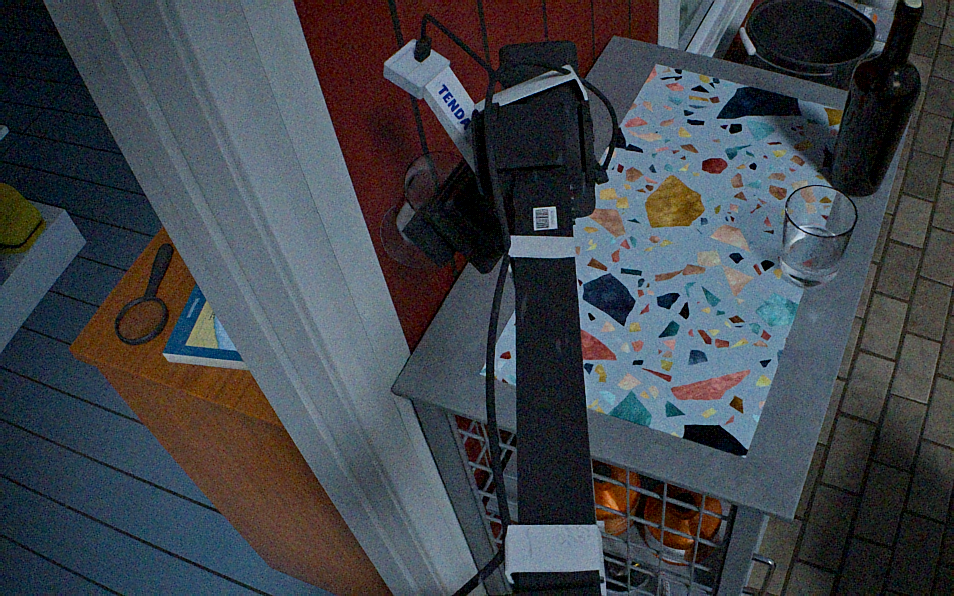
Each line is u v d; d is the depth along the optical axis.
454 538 1.365
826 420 2.182
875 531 2.041
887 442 2.154
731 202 1.123
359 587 1.817
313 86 0.679
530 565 0.356
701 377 0.995
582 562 0.360
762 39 1.968
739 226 1.103
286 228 0.704
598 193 1.130
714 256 1.079
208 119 0.586
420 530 1.207
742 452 0.950
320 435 0.983
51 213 2.345
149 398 1.307
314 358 0.851
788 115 1.207
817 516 2.060
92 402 2.209
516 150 0.522
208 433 1.340
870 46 1.841
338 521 1.474
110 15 0.510
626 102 1.220
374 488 1.103
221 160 0.622
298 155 0.694
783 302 1.046
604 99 0.617
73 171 2.642
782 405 0.980
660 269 1.069
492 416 0.398
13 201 2.274
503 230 0.477
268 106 0.624
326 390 0.904
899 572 1.992
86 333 1.246
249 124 0.612
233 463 1.422
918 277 2.406
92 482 2.094
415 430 1.101
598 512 1.237
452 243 0.700
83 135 2.728
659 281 1.060
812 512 2.065
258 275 0.750
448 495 1.283
